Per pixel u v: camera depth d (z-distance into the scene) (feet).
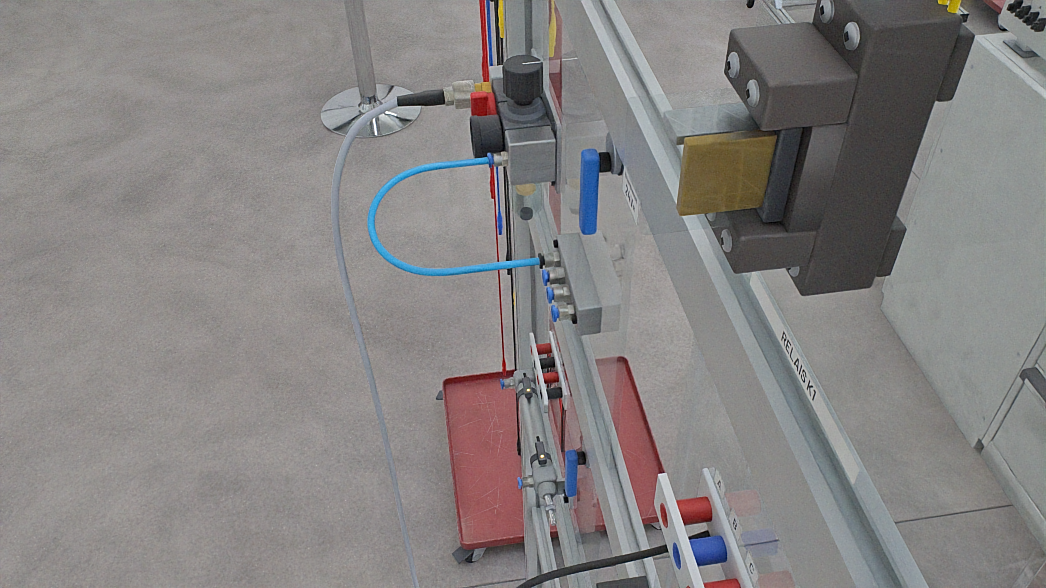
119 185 10.286
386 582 6.454
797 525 0.932
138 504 7.010
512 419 7.224
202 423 7.607
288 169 10.442
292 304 8.698
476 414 7.272
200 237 9.523
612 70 1.537
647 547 2.037
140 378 8.016
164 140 10.984
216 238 9.503
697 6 13.409
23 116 11.501
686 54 12.293
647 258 9.078
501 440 7.067
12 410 7.771
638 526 2.079
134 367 8.119
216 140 10.953
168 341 8.359
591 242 9.293
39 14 13.788
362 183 10.192
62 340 8.405
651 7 13.423
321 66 12.302
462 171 10.321
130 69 12.378
